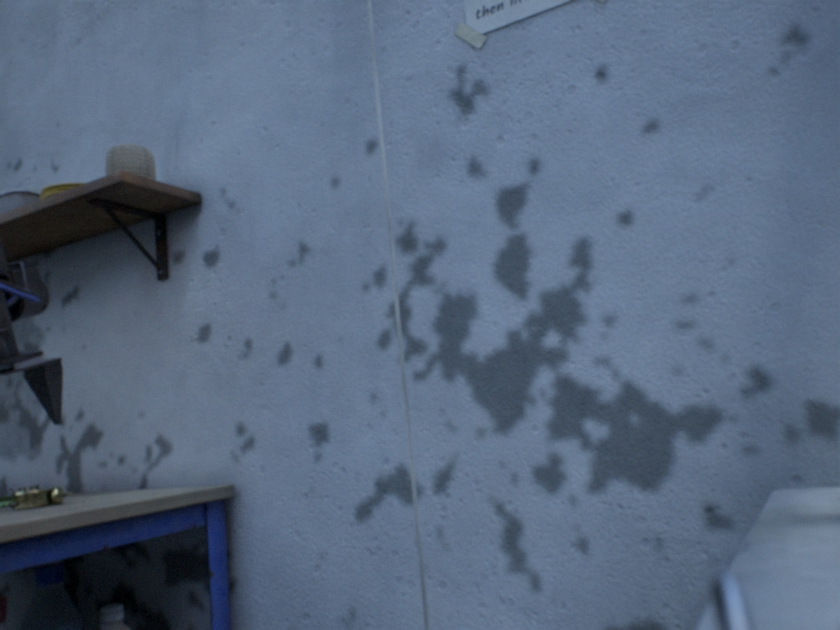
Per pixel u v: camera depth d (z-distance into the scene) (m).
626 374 0.855
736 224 0.809
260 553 1.104
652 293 0.848
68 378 1.361
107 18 1.389
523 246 0.932
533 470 0.902
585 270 0.889
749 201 0.805
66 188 1.193
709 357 0.812
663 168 0.853
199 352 1.201
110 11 1.386
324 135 1.107
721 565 0.789
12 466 1.423
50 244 1.376
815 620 0.313
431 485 0.970
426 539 0.967
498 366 0.936
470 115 0.986
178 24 1.289
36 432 1.395
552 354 0.902
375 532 1.007
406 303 1.012
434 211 1.001
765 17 0.812
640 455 0.840
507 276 0.940
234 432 1.149
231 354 1.165
